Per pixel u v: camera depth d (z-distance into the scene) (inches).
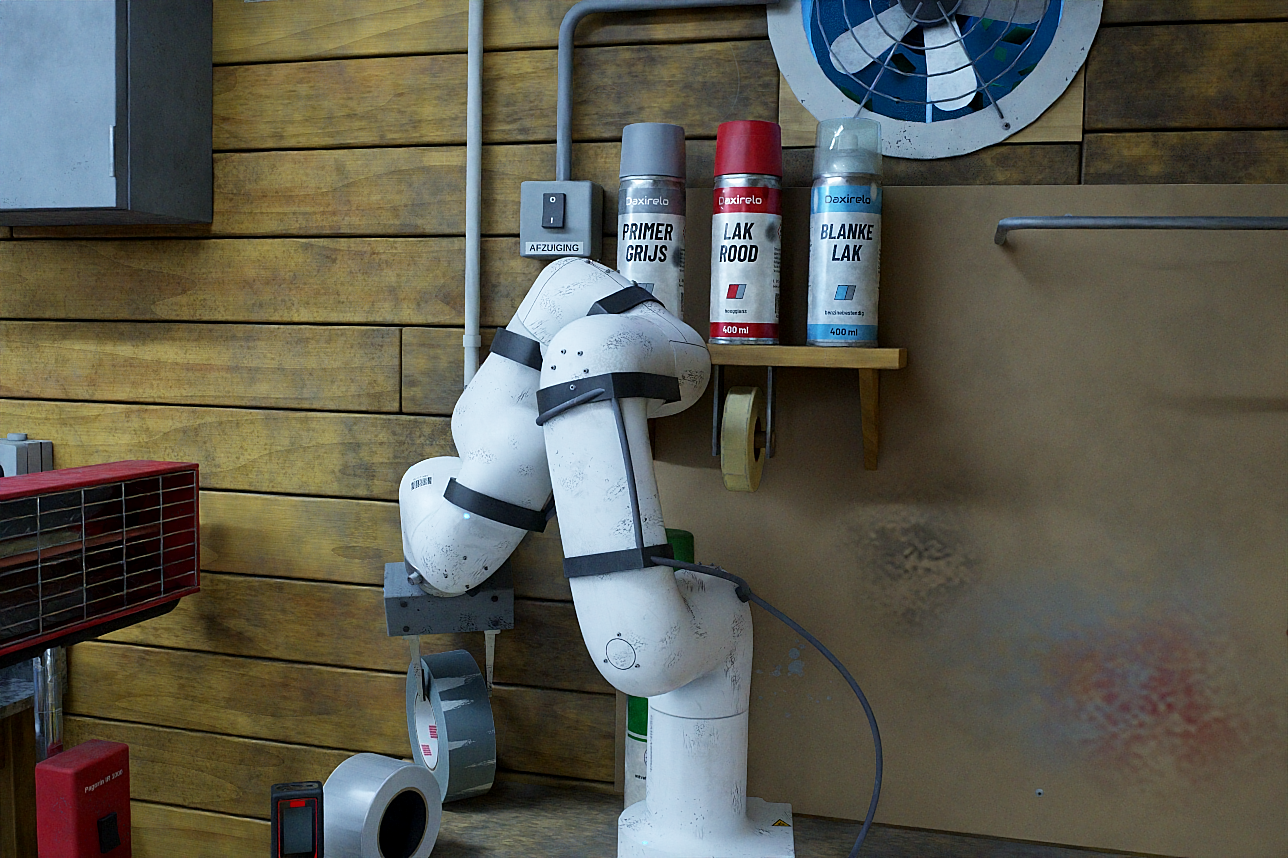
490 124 48.81
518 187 48.72
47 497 43.50
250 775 54.08
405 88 49.68
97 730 56.16
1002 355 43.86
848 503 45.73
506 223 48.97
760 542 46.74
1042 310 43.38
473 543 38.54
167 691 54.94
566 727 49.83
